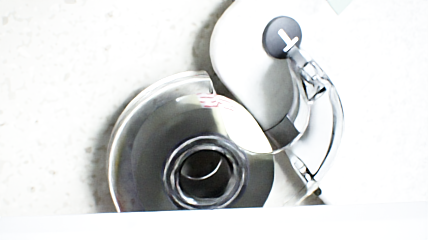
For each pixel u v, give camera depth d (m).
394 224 0.091
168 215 0.097
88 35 0.449
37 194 0.454
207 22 0.470
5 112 0.441
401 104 0.500
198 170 0.484
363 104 0.491
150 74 0.464
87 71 0.452
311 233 0.091
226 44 0.456
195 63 0.472
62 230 0.094
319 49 0.475
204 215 0.096
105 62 0.454
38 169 0.452
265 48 0.462
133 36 0.457
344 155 0.493
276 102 0.472
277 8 0.462
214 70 0.460
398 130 0.503
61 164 0.456
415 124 0.506
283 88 0.472
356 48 0.483
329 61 0.479
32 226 0.095
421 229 0.090
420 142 0.510
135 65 0.460
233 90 0.463
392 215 0.093
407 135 0.506
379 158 0.502
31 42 0.439
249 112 0.470
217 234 0.092
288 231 0.091
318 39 0.474
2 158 0.445
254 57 0.463
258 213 0.096
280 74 0.470
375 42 0.487
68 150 0.456
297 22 0.465
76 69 0.450
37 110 0.446
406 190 0.512
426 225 0.091
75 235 0.093
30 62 0.441
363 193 0.502
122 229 0.093
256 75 0.465
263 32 0.461
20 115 0.444
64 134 0.454
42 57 0.442
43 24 0.440
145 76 0.463
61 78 0.448
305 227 0.092
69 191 0.460
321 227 0.092
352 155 0.495
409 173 0.511
